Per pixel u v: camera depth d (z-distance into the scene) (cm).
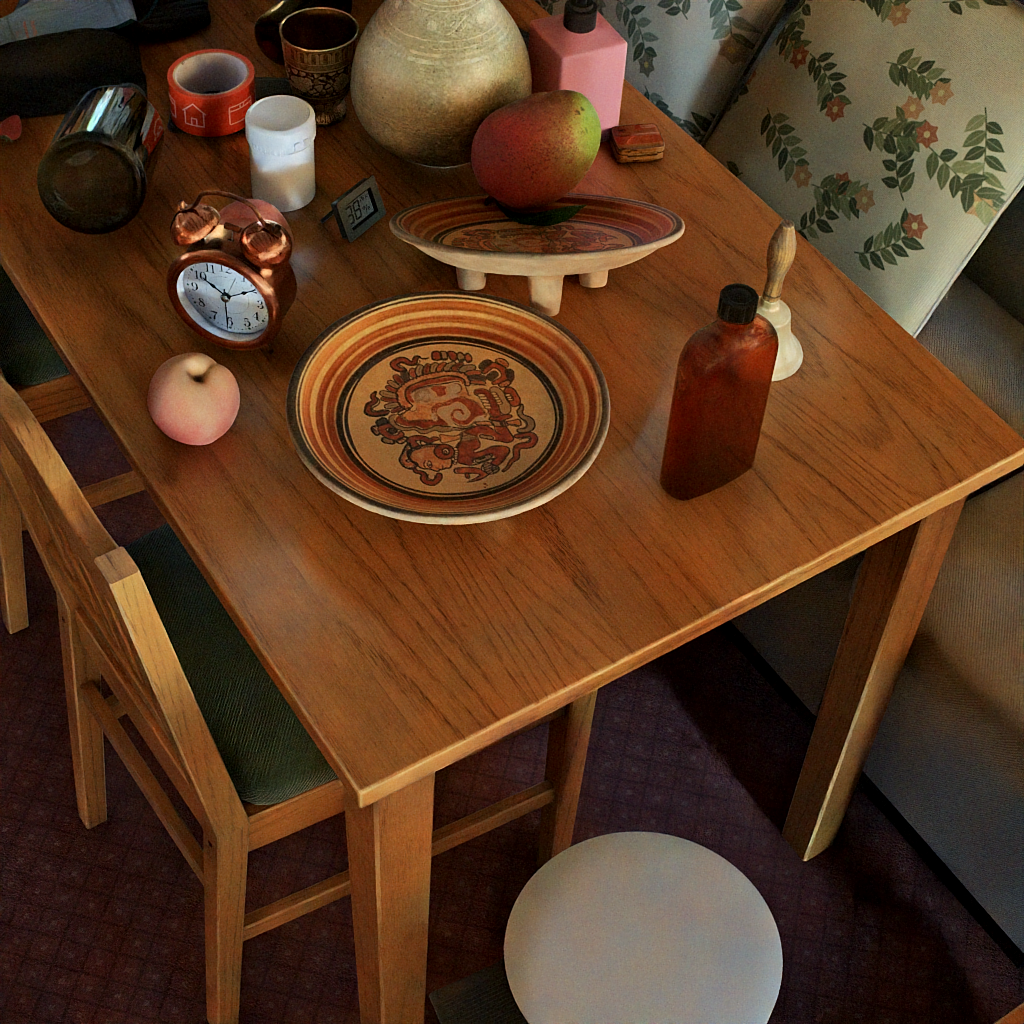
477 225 174.4
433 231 170.7
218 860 170.6
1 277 213.5
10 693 227.5
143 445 157.2
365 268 174.2
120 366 163.7
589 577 149.4
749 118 224.5
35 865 210.8
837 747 197.8
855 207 211.9
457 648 143.9
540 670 142.8
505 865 214.2
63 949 203.5
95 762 205.9
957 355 213.3
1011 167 201.1
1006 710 179.7
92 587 159.3
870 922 210.7
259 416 160.2
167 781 219.9
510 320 160.4
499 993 157.9
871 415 163.8
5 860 211.0
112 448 257.1
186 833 182.7
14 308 210.0
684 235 179.8
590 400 153.8
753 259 177.8
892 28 208.5
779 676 230.6
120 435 158.0
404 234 161.0
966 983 205.4
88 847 212.9
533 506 144.9
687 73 232.3
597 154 188.1
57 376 207.3
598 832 217.9
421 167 185.3
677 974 158.1
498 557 150.4
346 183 183.0
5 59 192.8
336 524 152.1
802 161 217.4
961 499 168.3
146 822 215.8
